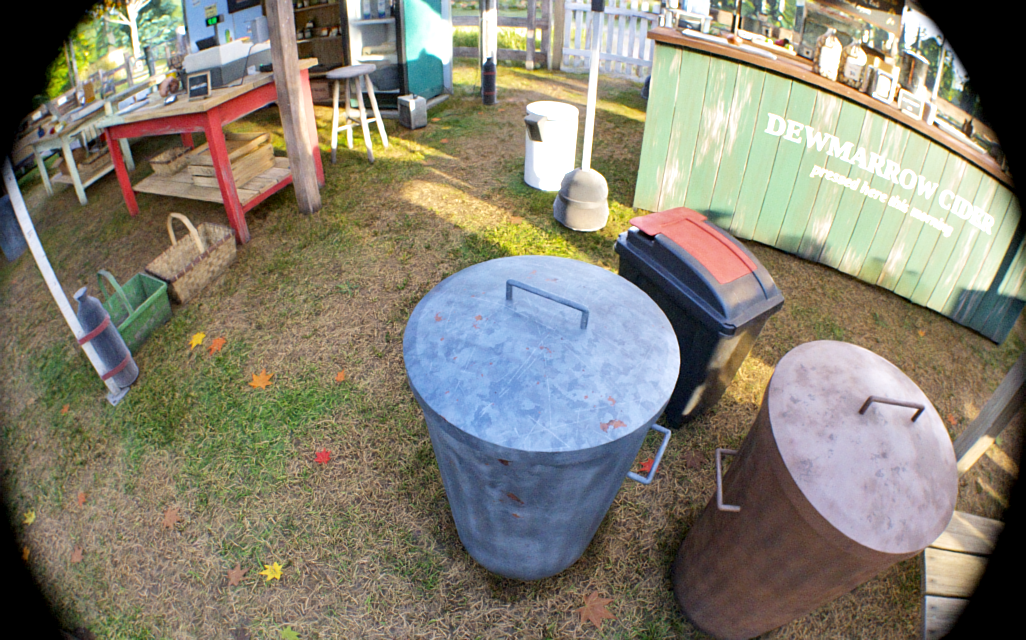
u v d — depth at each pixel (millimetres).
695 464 1216
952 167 1286
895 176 1493
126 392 1347
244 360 1489
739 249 1100
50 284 963
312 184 2161
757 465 622
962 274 1528
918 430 502
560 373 608
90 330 1152
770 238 2010
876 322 1681
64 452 1107
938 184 1382
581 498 691
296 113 1875
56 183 3568
